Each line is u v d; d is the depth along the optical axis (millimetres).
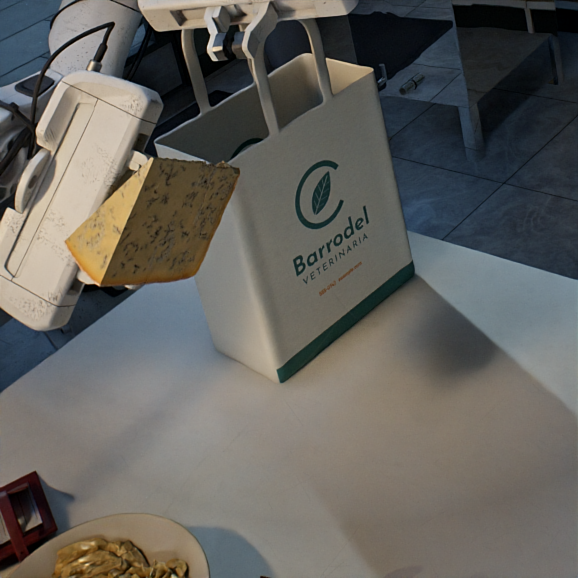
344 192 1229
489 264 1325
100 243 801
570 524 960
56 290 853
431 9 3235
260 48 1113
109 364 1294
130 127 865
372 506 1022
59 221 862
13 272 865
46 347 1669
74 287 881
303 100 1327
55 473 1145
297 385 1195
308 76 1326
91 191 861
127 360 1294
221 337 1256
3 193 908
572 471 1013
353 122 1223
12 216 870
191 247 866
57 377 1291
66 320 876
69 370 1299
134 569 961
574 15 4052
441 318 1250
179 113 4126
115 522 997
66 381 1281
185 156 1141
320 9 946
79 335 1359
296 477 1074
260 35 947
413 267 1330
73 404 1241
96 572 961
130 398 1231
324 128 1193
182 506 1069
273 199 1155
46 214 868
